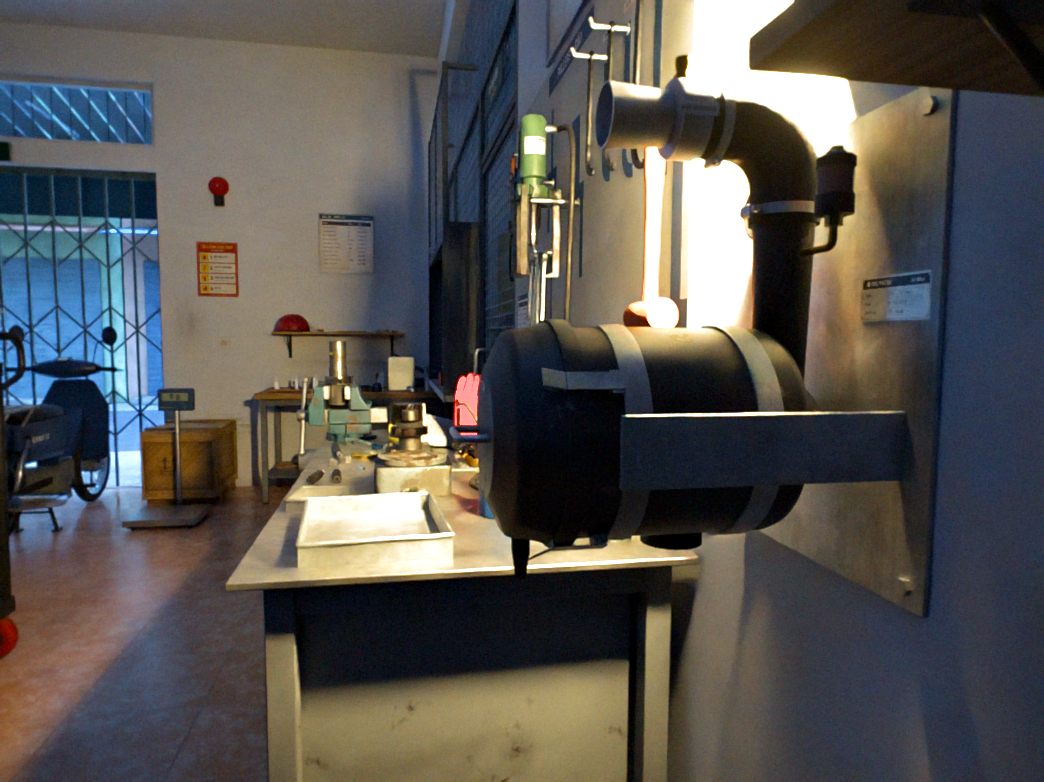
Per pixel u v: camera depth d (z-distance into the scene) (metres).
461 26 4.285
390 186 5.508
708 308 0.960
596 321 1.416
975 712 0.523
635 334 0.628
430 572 0.910
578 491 0.562
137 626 2.811
